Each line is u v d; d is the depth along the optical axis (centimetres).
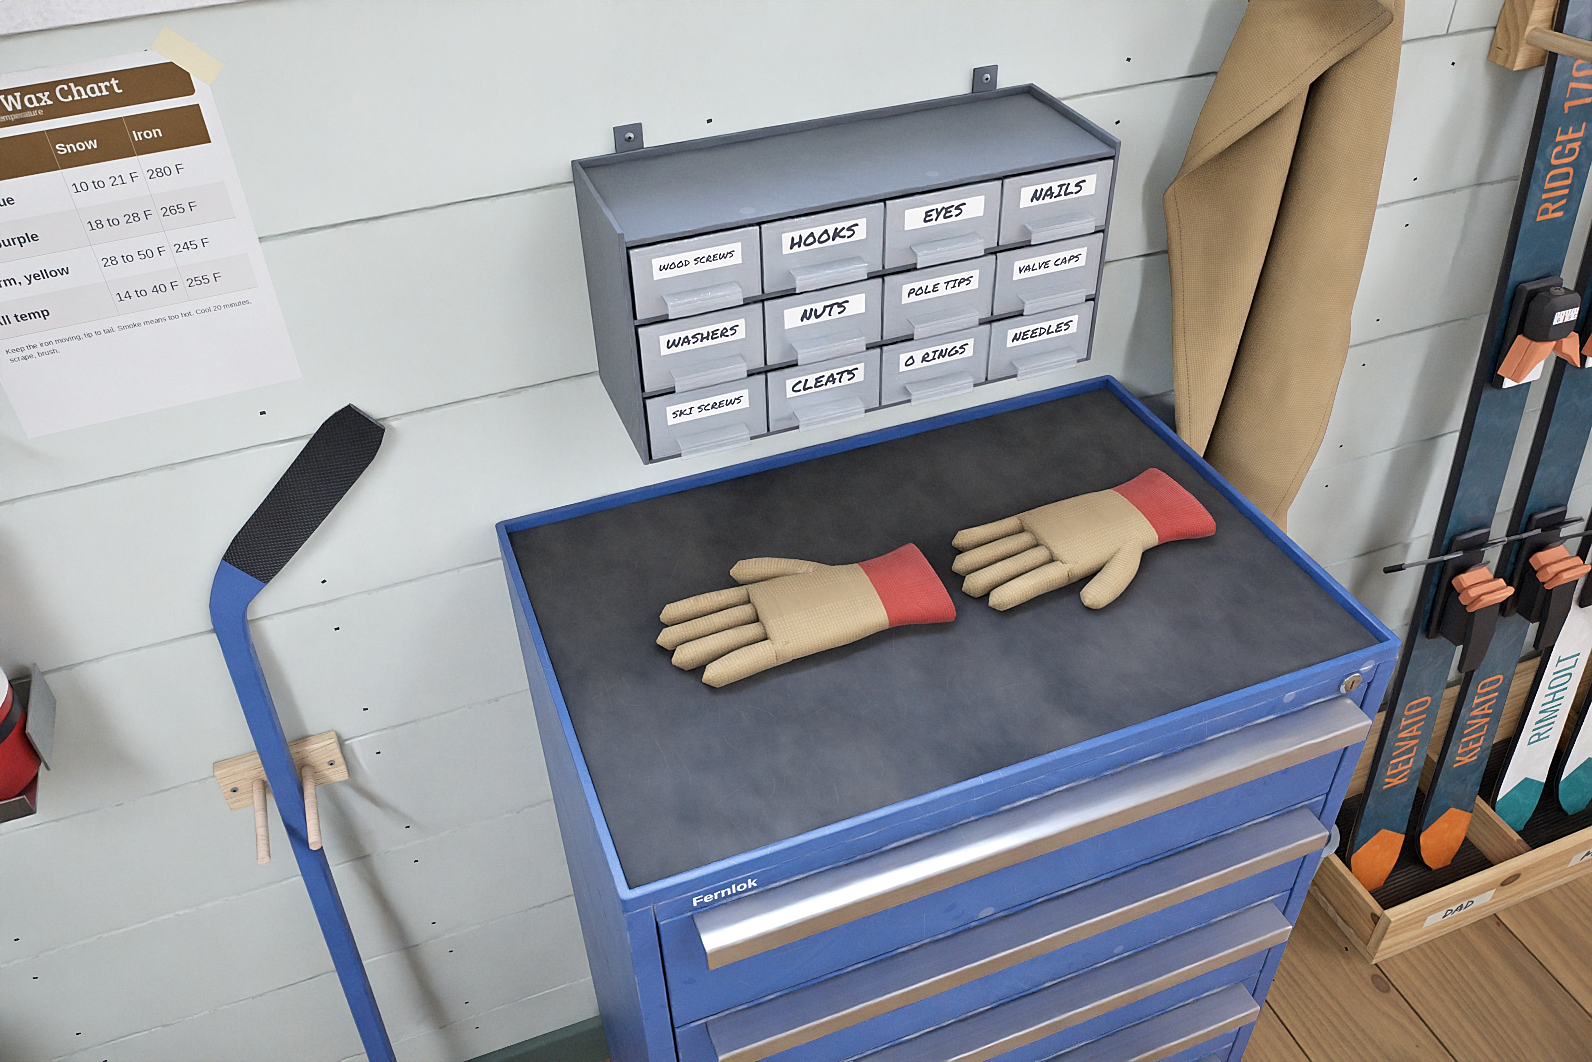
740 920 93.0
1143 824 109.3
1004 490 126.7
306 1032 158.3
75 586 111.6
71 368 100.3
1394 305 152.1
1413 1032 183.1
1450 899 187.8
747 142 108.7
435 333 110.0
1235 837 115.5
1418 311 154.3
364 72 95.5
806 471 130.0
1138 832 109.8
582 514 125.4
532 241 108.3
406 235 104.0
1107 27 116.0
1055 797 101.0
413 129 99.2
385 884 147.8
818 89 109.5
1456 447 156.6
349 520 117.7
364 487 116.3
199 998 147.8
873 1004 103.9
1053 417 136.4
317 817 125.4
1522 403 154.7
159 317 100.5
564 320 113.7
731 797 97.8
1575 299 141.8
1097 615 112.5
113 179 93.4
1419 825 196.5
